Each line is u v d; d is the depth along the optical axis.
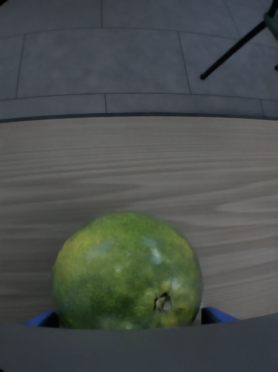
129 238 0.108
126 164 0.170
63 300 0.104
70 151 0.165
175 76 1.058
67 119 0.168
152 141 0.175
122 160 0.170
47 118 0.167
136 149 0.173
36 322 0.104
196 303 0.114
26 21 0.997
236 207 0.177
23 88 0.939
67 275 0.105
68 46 1.004
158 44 1.076
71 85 0.974
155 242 0.110
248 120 0.192
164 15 1.119
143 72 1.036
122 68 1.024
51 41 0.996
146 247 0.107
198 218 0.171
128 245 0.106
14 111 0.918
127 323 0.098
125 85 1.011
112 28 1.055
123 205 0.165
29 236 0.151
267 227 0.179
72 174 0.163
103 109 0.978
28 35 0.985
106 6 1.077
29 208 0.154
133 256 0.104
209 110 1.055
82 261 0.104
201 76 1.066
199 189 0.175
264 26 0.682
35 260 0.150
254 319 0.051
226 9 1.212
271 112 1.116
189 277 0.112
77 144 0.166
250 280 0.170
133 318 0.098
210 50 1.121
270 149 0.191
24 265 0.148
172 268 0.107
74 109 0.959
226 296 0.165
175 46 1.090
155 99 1.022
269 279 0.173
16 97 0.928
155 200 0.169
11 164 0.157
